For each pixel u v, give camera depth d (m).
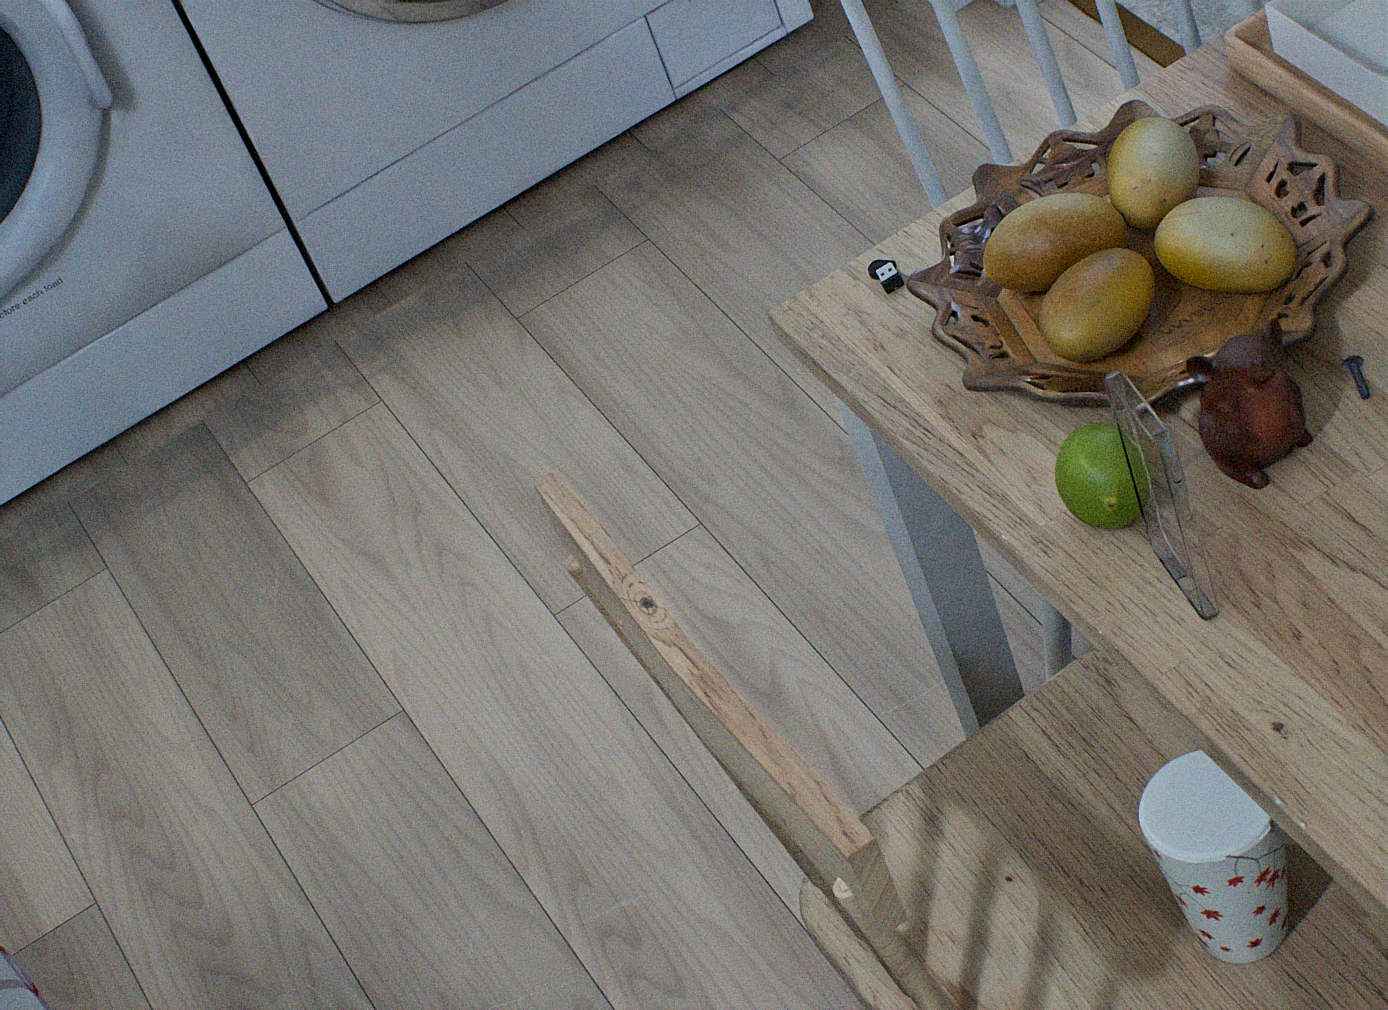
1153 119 1.967
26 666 3.168
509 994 2.651
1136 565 1.775
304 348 3.415
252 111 3.230
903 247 2.049
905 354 1.970
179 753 3.001
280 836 2.875
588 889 2.710
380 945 2.738
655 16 3.424
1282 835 1.788
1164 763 2.024
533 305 3.342
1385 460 1.774
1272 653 1.695
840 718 2.764
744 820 2.712
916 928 1.989
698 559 2.972
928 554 2.150
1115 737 2.053
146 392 3.359
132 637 3.149
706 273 3.289
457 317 3.369
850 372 1.974
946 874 2.014
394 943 2.734
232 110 3.252
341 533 3.165
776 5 3.504
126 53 3.119
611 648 2.920
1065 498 1.781
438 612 3.032
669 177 3.434
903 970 1.614
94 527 3.300
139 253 3.256
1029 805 2.034
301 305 3.399
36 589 3.254
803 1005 2.545
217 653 3.090
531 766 2.840
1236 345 1.735
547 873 2.738
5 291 3.152
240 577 3.164
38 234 3.129
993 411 1.906
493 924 2.714
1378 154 1.943
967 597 2.196
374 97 3.296
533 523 3.084
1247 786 1.652
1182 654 1.715
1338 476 1.776
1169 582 1.757
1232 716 1.672
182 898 2.856
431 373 3.311
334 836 2.853
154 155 3.200
